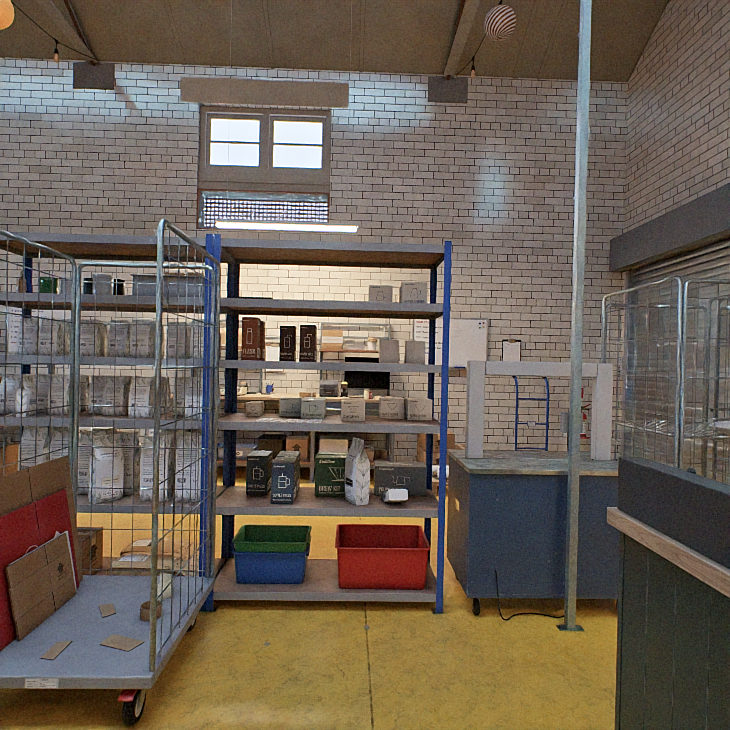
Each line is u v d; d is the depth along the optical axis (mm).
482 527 2508
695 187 4859
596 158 6104
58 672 1690
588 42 2414
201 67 5960
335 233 6020
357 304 2541
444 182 6053
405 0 5346
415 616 2531
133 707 1701
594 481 2523
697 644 976
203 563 2525
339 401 5288
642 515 1131
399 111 6031
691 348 4792
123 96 5936
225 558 2941
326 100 6001
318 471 2768
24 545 1996
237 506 2543
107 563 2854
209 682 1973
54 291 2801
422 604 2660
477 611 2530
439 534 2558
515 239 6083
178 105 5956
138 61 5923
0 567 1853
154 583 1702
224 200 6238
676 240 4713
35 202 5916
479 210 6067
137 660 1768
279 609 2571
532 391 6103
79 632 1940
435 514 2560
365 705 1861
